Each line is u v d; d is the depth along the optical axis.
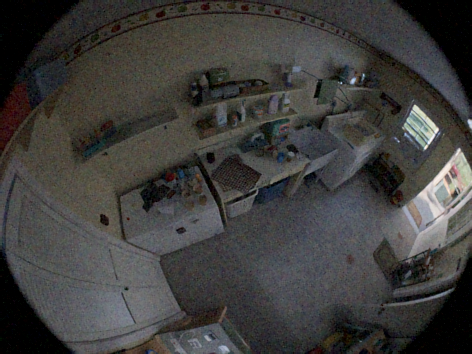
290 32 0.929
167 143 1.433
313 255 1.884
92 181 1.060
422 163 1.474
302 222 2.185
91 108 0.775
